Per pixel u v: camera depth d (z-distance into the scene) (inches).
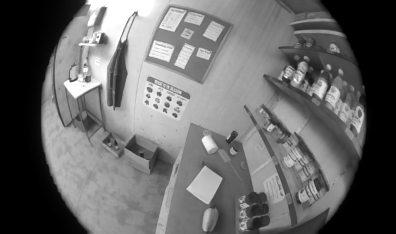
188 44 25.46
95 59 24.88
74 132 27.15
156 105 36.85
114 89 29.54
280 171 12.21
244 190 23.07
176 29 22.84
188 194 17.56
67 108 21.77
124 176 35.81
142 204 29.79
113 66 26.59
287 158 12.64
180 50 26.46
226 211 16.43
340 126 4.02
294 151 11.82
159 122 40.88
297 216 4.30
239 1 16.23
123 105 37.66
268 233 8.89
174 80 31.86
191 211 14.46
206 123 39.73
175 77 31.33
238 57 26.94
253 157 32.14
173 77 31.35
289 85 16.60
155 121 40.77
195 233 10.28
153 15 19.62
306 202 5.58
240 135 42.01
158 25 21.49
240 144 41.43
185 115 38.42
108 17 14.53
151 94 34.62
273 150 16.16
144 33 23.04
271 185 19.44
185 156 25.69
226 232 11.48
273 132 21.68
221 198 19.22
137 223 20.06
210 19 20.92
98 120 42.13
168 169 52.97
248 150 36.49
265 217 12.09
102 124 42.30
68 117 23.76
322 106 8.01
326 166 7.40
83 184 14.98
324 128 11.15
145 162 37.44
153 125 41.96
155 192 38.41
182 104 36.14
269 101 33.37
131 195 30.39
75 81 19.66
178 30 23.04
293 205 6.21
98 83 30.04
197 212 14.65
